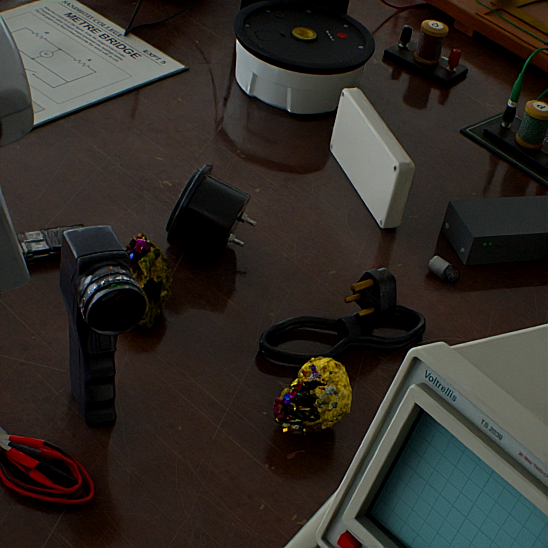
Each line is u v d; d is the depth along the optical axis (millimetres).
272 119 1277
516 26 1482
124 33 1339
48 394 926
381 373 1013
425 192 1226
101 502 858
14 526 828
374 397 990
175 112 1254
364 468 688
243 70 1287
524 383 667
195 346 996
